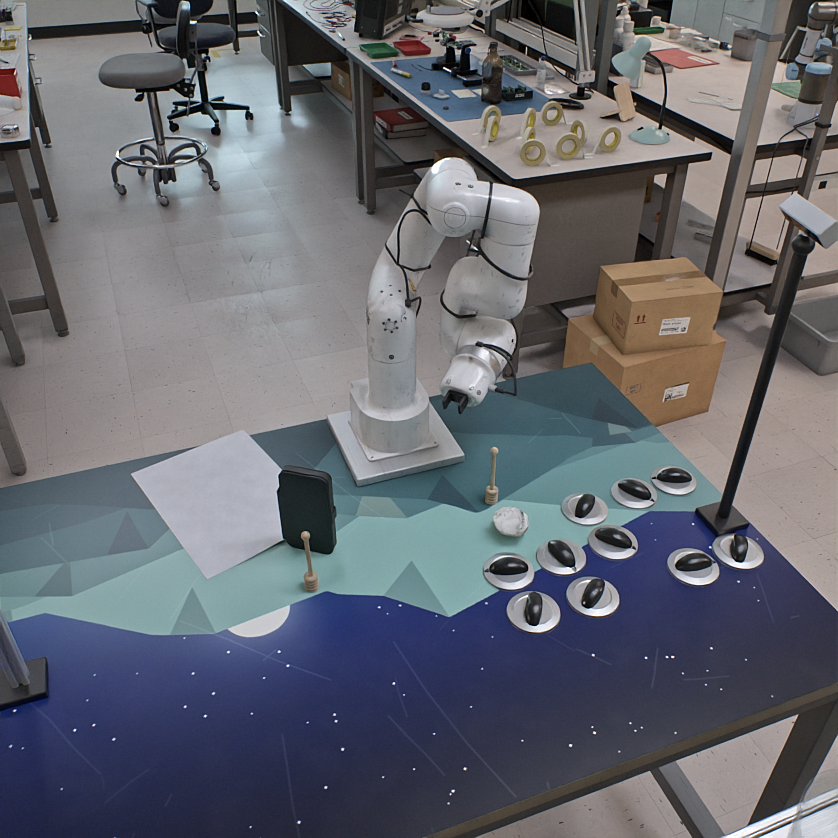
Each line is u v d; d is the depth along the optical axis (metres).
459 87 3.474
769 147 2.945
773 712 1.068
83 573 1.232
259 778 0.977
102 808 0.946
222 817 0.939
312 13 4.653
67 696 1.064
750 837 0.883
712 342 2.847
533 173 2.690
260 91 6.290
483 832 0.990
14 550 1.269
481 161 2.842
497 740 1.018
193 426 2.948
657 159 2.804
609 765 0.993
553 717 1.044
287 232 4.261
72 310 3.605
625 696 1.069
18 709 1.048
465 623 1.162
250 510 1.342
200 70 5.471
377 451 1.429
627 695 1.070
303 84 5.891
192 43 5.161
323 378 3.196
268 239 4.192
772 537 2.522
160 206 4.521
